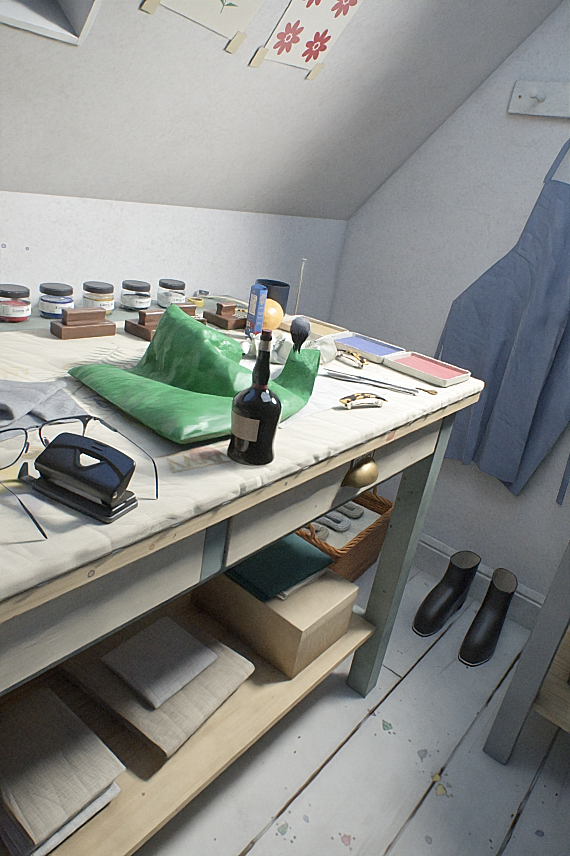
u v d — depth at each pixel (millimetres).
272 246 1775
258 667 1281
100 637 655
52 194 1203
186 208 1477
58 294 1161
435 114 1677
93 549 541
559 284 1592
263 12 1058
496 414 1761
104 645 1194
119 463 581
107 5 900
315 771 1327
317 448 806
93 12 895
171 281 1405
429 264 1866
